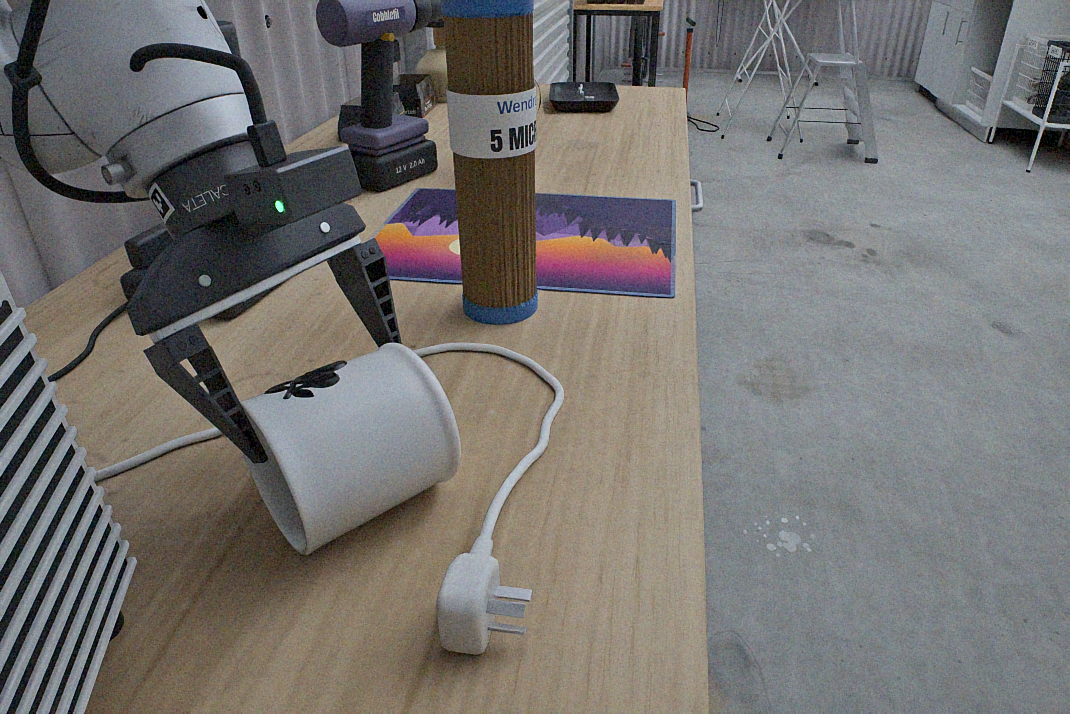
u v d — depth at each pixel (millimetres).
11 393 241
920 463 1770
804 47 6004
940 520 1600
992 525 1582
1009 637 1328
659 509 398
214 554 371
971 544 1535
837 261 2808
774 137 4380
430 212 793
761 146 4207
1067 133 4206
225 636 327
